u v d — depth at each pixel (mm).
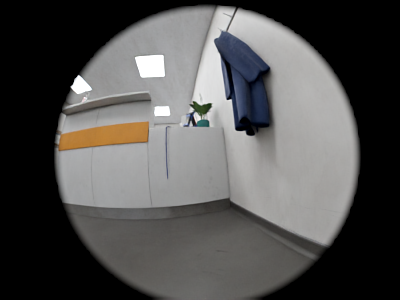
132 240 380
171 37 1062
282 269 179
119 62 1206
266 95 387
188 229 544
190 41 1200
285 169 356
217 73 924
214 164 851
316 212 213
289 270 164
